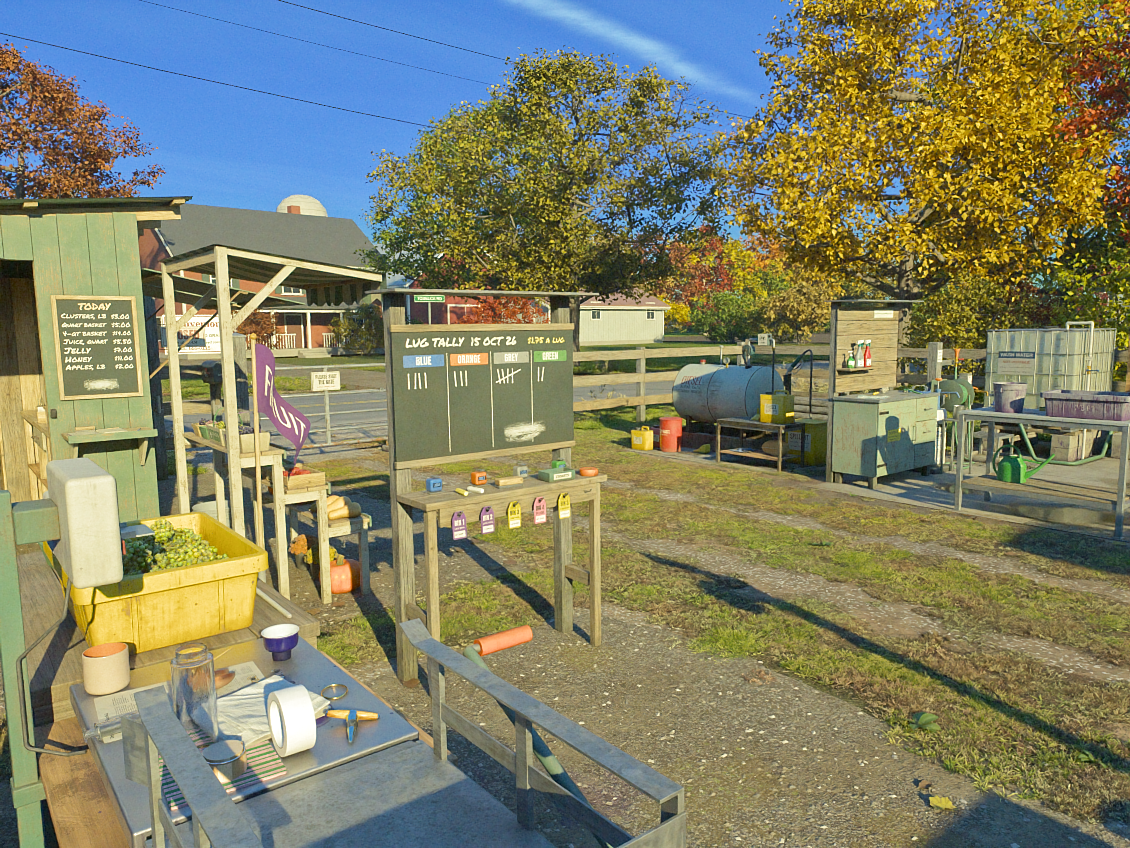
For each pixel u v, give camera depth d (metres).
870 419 7.602
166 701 1.111
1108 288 13.353
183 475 5.186
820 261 19.513
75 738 1.575
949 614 4.328
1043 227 18.331
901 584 4.842
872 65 20.286
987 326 15.120
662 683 3.559
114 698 1.580
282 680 1.597
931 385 8.837
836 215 18.251
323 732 1.435
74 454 5.166
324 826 1.164
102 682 1.585
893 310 8.382
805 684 3.539
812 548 5.637
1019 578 4.913
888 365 8.420
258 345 4.151
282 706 1.328
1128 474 8.262
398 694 3.481
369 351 46.160
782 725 3.177
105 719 1.495
